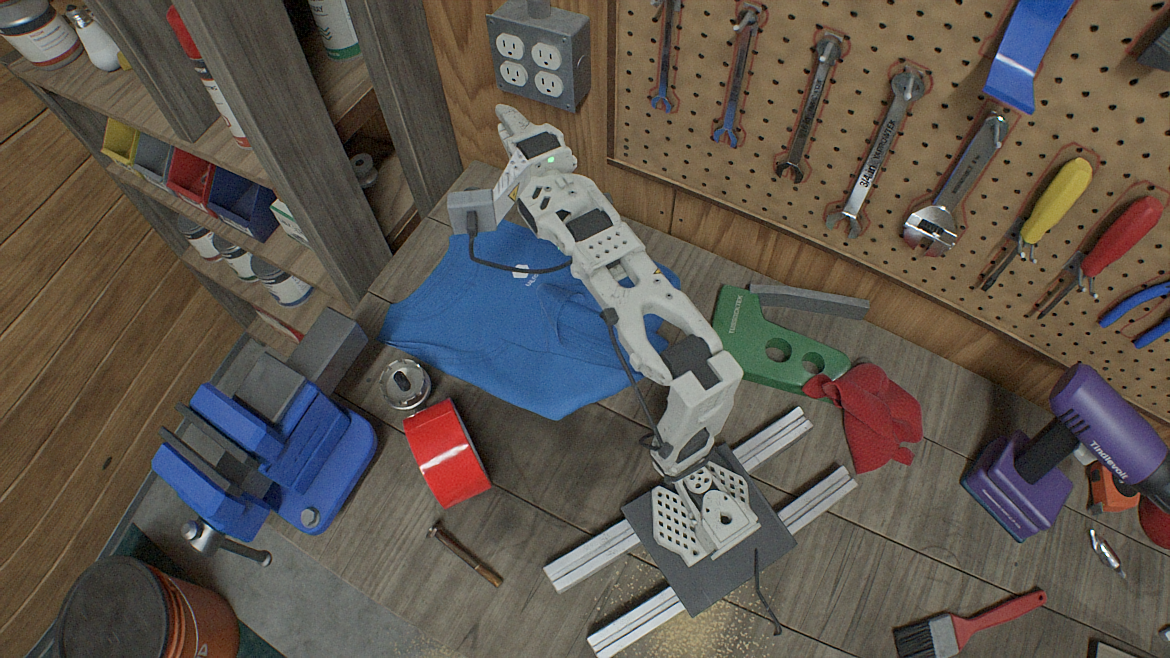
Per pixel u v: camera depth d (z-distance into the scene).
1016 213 0.519
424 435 0.613
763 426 0.728
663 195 0.813
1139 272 0.477
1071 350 0.610
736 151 0.653
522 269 0.484
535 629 0.626
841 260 0.746
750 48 0.534
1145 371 0.562
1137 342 0.528
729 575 0.616
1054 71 0.388
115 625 1.069
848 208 0.625
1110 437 0.465
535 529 0.675
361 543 0.665
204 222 0.955
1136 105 0.369
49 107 0.898
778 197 0.679
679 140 0.680
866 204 0.620
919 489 0.688
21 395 1.094
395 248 0.965
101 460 1.368
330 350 0.600
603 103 0.721
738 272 0.825
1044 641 0.593
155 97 0.617
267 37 0.512
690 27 0.545
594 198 0.517
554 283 0.814
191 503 0.470
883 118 0.523
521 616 0.632
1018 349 0.695
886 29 0.446
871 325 0.789
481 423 0.732
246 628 1.413
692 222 0.830
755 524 0.572
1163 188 0.404
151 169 1.006
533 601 0.640
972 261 0.600
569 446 0.719
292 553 1.512
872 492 0.689
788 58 0.523
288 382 0.554
